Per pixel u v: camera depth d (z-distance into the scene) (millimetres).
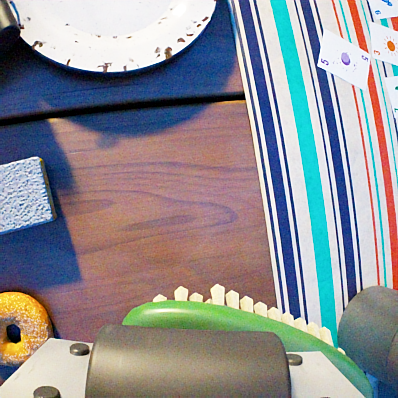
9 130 340
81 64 333
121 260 376
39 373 77
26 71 343
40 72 348
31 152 347
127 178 377
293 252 434
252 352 76
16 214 315
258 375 72
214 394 69
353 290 464
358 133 463
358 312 432
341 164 454
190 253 398
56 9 339
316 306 446
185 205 396
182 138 394
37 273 350
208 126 402
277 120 425
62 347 96
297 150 434
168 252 391
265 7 421
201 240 401
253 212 419
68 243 360
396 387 347
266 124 421
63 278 358
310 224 441
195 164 398
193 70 397
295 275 435
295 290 436
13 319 320
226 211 410
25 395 66
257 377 71
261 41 419
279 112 426
